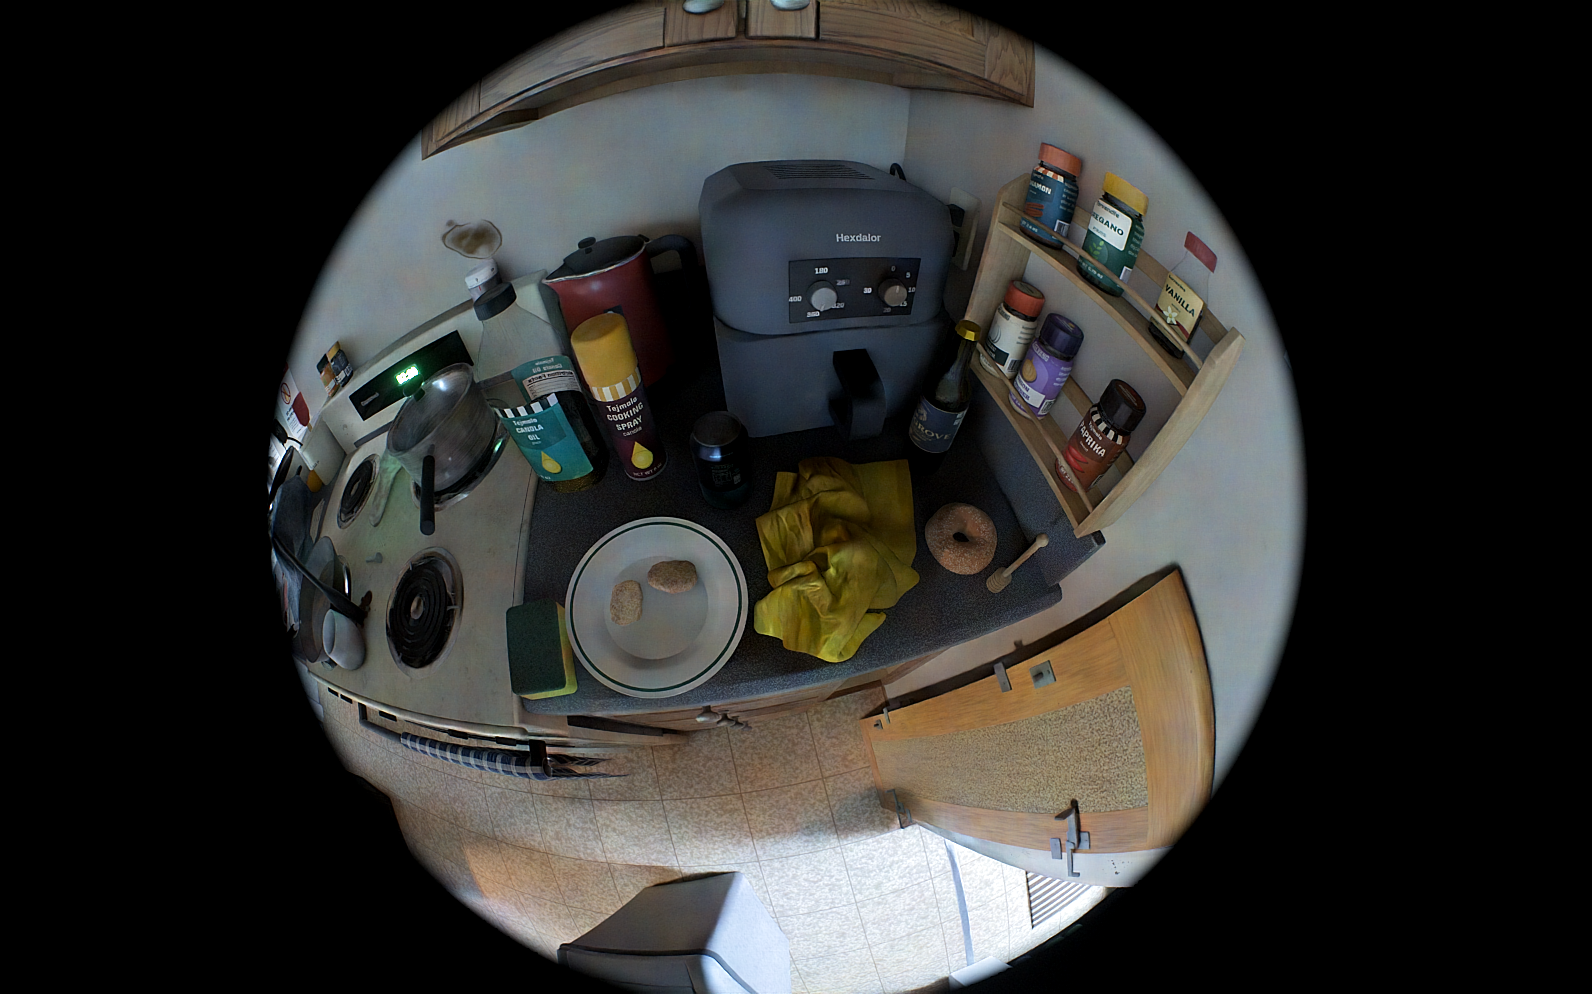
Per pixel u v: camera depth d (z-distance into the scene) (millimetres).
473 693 303
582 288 382
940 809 583
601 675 319
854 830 888
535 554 406
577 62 108
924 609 381
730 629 353
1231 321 110
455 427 412
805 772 1005
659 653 347
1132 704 227
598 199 446
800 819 915
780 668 349
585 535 423
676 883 741
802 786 979
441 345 471
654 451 444
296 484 332
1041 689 364
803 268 303
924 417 408
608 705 321
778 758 1031
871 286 329
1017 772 385
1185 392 155
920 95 342
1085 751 275
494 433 504
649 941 329
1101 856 189
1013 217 284
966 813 491
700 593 383
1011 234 280
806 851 849
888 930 630
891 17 106
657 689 317
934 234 295
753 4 94
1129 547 280
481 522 427
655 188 461
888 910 690
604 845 803
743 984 233
